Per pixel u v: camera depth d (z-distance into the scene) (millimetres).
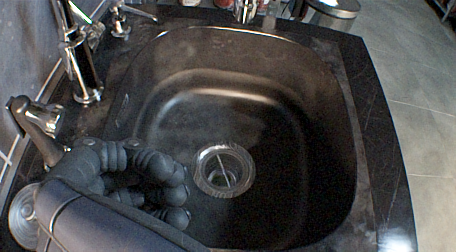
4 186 317
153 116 643
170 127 654
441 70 2165
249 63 637
